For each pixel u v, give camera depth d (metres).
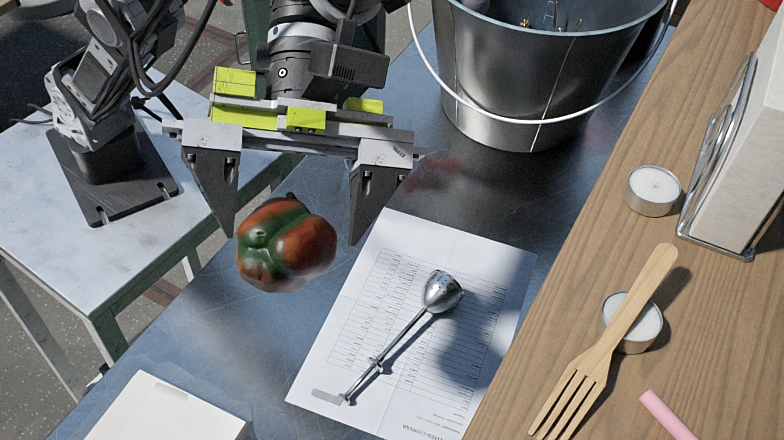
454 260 0.888
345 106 0.581
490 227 0.925
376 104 0.580
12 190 0.990
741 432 0.419
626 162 0.559
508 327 0.828
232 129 0.518
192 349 0.798
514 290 0.862
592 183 0.981
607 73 0.913
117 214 0.958
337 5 0.516
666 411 0.415
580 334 0.458
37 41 2.617
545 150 1.017
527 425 0.417
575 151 1.020
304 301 0.843
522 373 0.439
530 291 0.862
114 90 0.781
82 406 0.751
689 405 0.429
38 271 0.905
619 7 1.000
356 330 0.819
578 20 1.073
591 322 0.464
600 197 0.535
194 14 2.755
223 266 0.872
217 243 2.047
